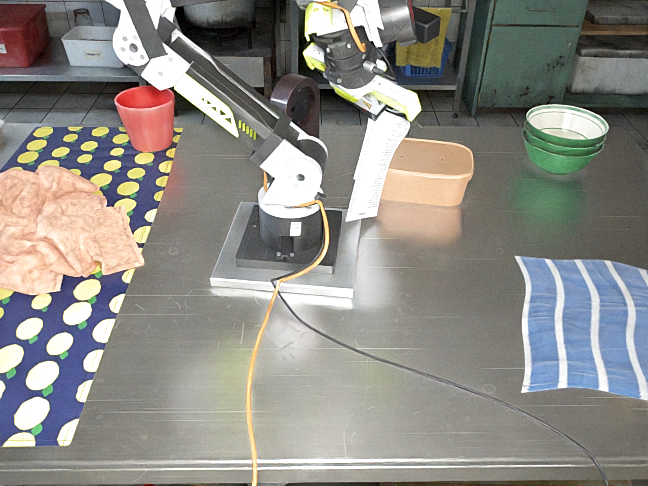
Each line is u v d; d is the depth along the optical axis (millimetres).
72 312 833
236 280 870
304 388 737
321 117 3210
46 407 707
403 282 896
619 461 670
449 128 1298
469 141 1252
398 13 698
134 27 743
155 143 1177
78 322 818
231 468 664
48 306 841
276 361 770
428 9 2834
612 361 779
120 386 735
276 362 769
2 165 1143
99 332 804
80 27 3201
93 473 662
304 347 790
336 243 918
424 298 869
